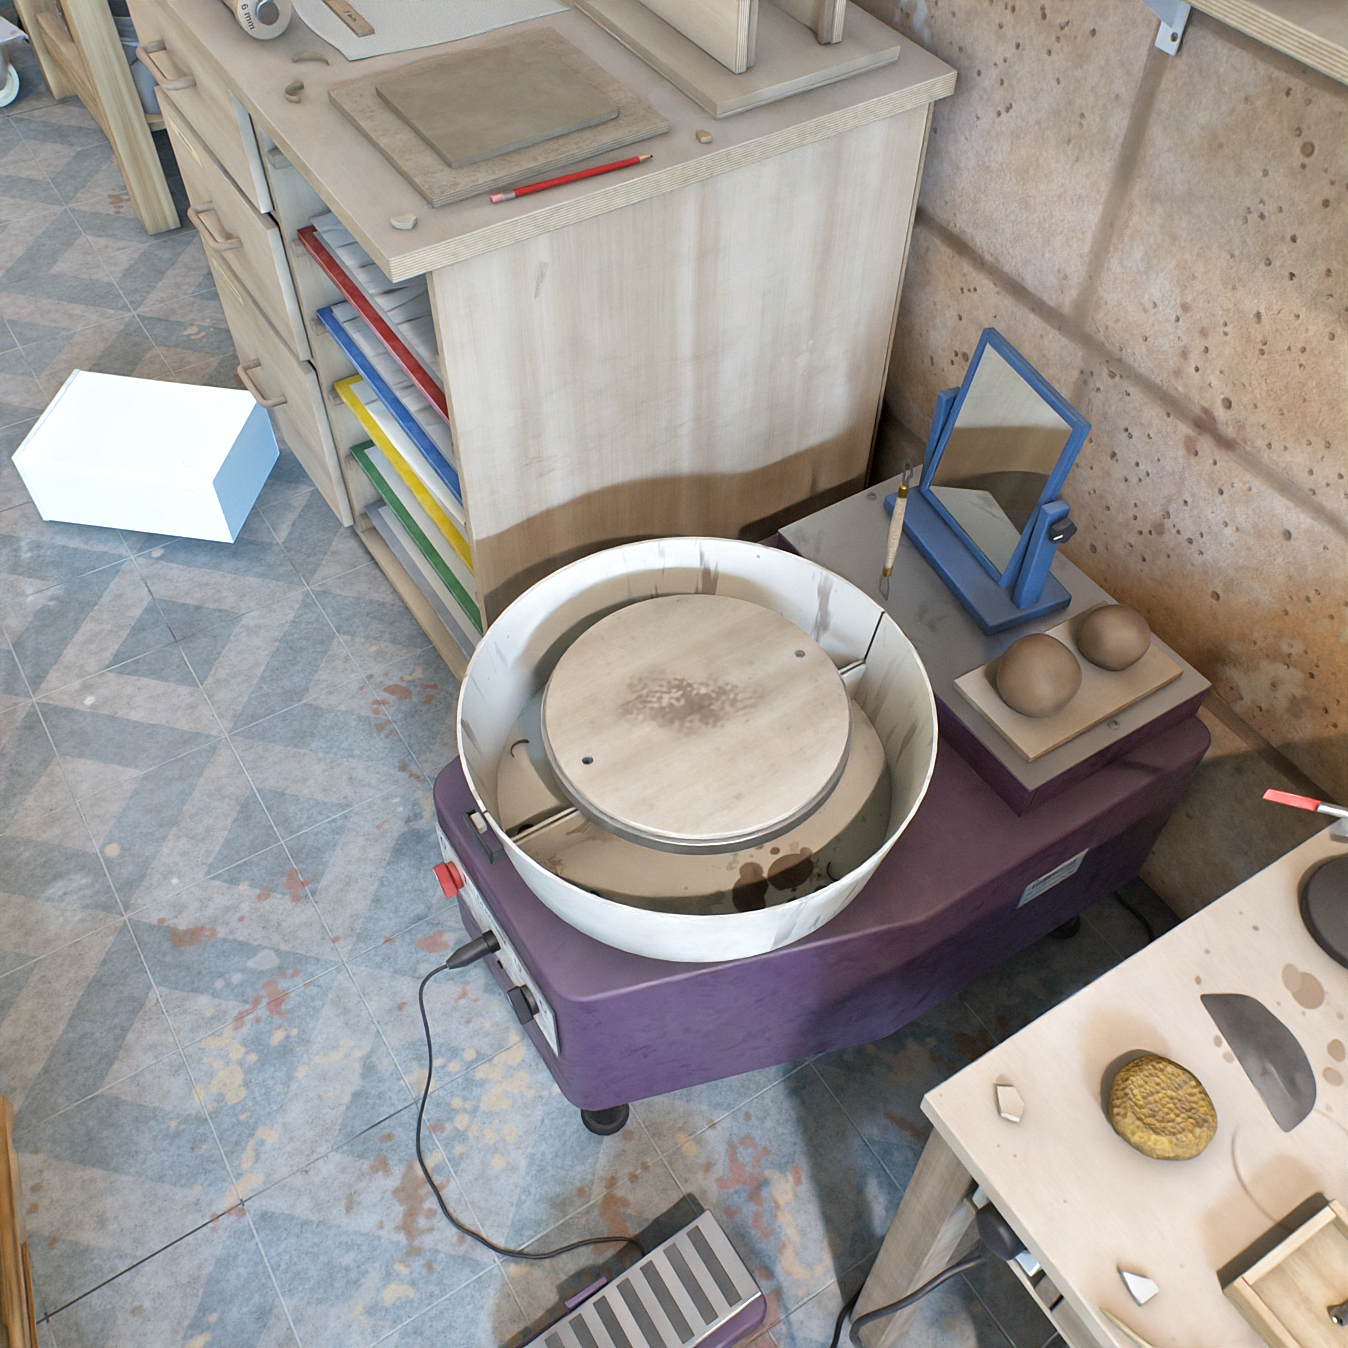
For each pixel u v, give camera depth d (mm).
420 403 1655
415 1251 1488
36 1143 1562
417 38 1462
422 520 1881
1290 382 1266
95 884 1782
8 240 2741
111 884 1782
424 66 1401
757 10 1350
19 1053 1631
